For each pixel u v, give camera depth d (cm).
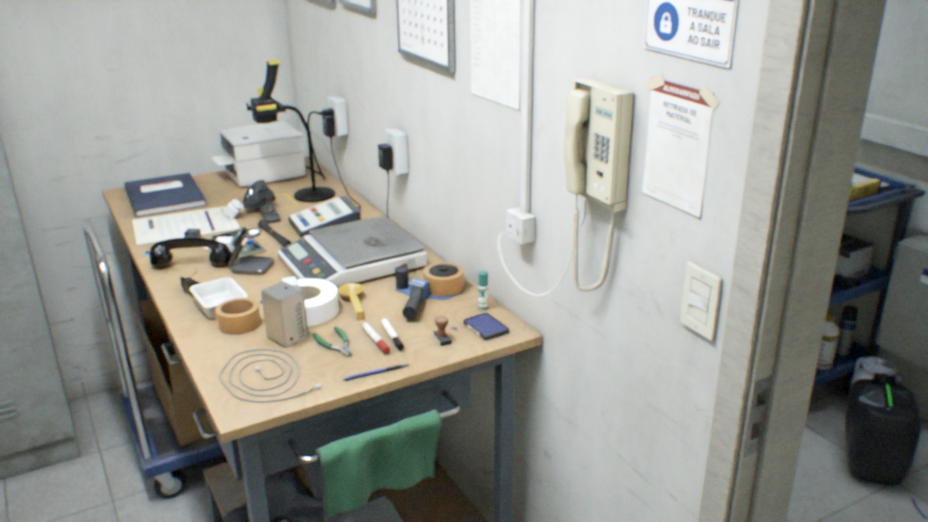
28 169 285.6
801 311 136.8
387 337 193.7
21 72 274.0
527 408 209.6
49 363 271.0
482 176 203.9
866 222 308.6
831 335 304.2
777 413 144.4
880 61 289.8
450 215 224.3
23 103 277.6
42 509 266.1
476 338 192.9
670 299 151.8
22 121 279.4
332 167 300.7
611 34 150.2
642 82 145.8
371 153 264.7
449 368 183.6
